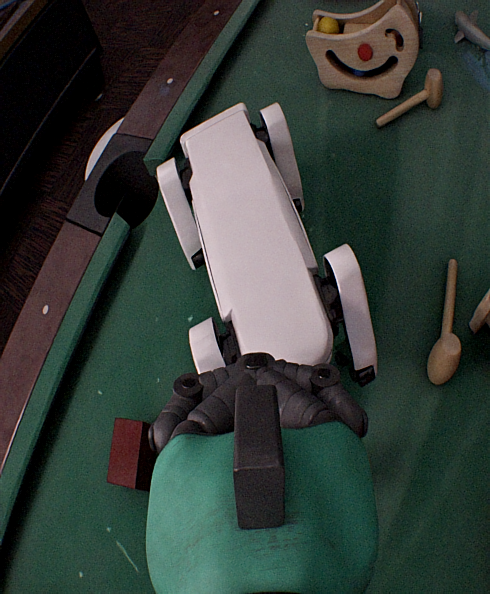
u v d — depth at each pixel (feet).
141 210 2.662
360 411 0.465
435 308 1.543
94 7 10.473
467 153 1.824
